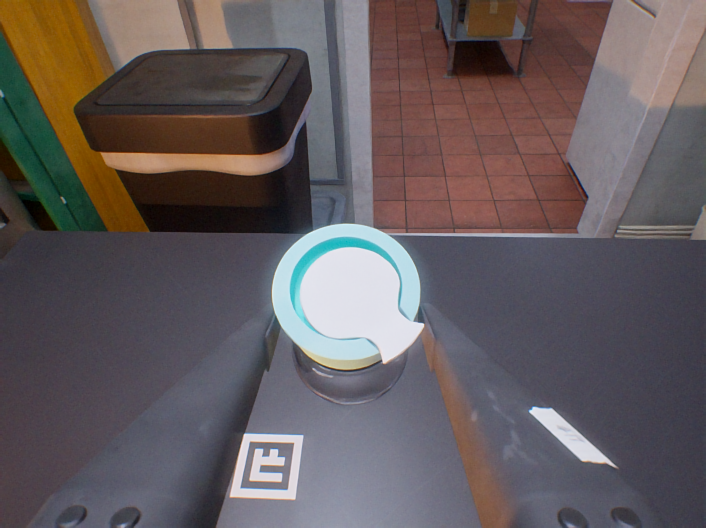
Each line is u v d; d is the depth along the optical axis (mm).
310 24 1294
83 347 652
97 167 1315
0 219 1044
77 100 1221
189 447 92
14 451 541
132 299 717
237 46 1348
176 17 1299
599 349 607
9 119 1005
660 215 1685
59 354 645
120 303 712
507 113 2717
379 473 504
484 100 2858
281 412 564
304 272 174
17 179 1304
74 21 1196
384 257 174
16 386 609
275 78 852
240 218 937
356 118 1472
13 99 1009
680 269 705
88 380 611
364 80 1383
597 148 1923
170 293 723
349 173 1640
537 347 614
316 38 1320
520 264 731
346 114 1482
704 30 1236
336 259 169
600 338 619
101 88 863
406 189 2193
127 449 90
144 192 917
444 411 554
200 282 738
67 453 537
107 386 603
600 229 1729
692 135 1455
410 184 2222
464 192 2152
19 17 1013
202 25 1311
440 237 789
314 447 530
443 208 2070
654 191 1614
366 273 166
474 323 650
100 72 1317
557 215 1994
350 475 504
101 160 1335
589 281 697
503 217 2002
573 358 599
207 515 87
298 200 1025
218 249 795
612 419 535
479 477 95
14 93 1010
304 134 1026
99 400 588
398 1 4638
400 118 2732
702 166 1531
